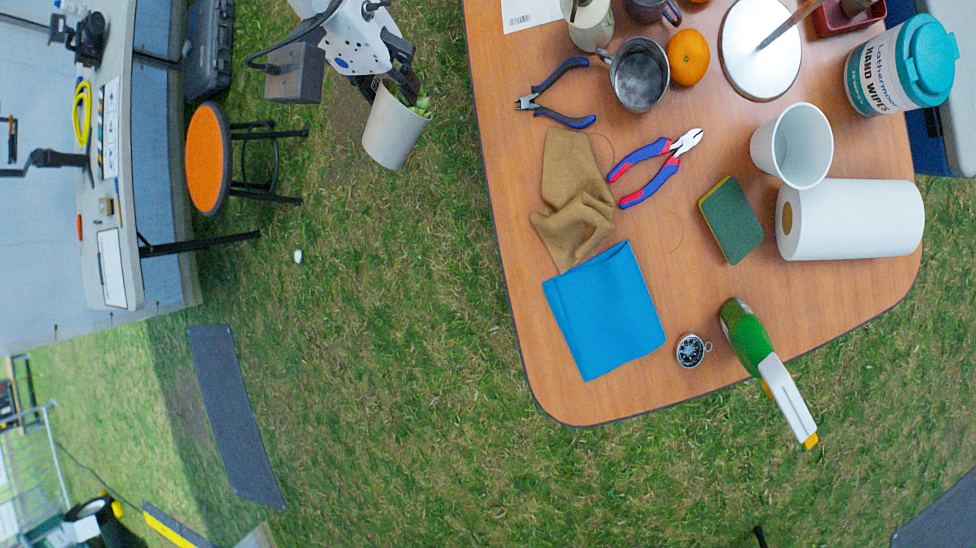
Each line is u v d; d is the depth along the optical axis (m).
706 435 1.224
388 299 1.272
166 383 1.159
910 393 1.221
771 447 1.214
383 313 1.265
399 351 1.251
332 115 1.343
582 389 0.558
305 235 1.273
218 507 1.079
